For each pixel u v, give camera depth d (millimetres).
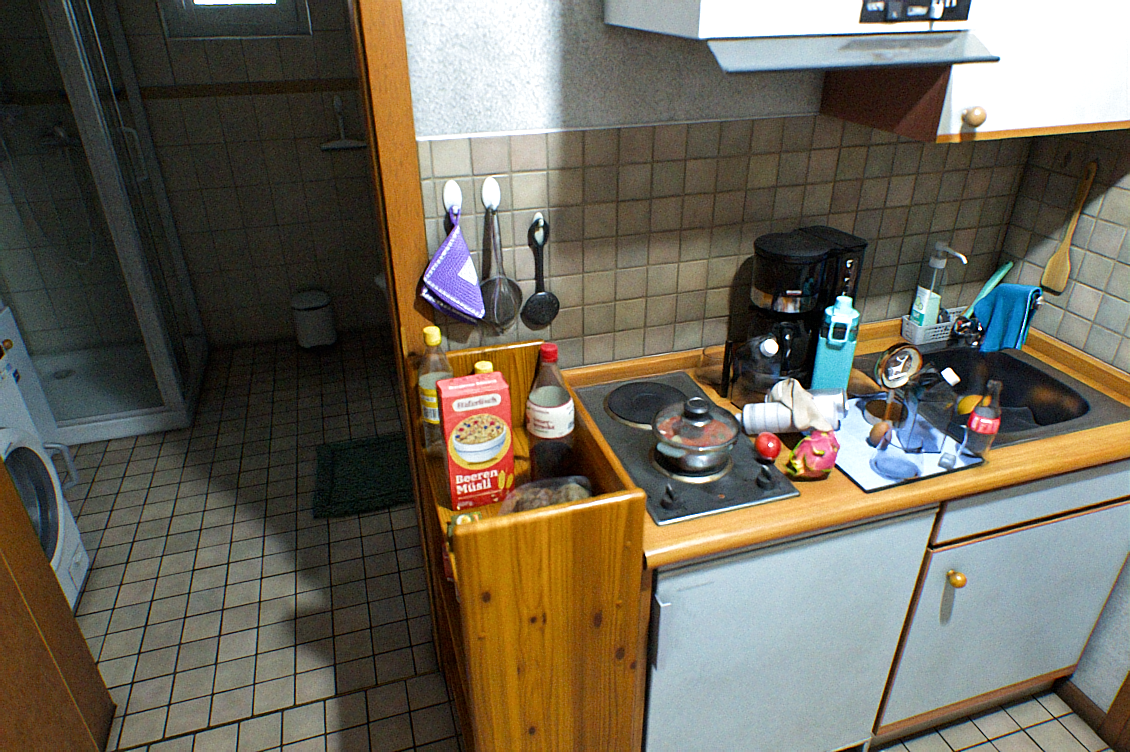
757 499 1347
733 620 1400
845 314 1516
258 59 3315
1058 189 1778
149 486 2822
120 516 2665
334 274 3862
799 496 1364
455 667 1972
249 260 3702
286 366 3671
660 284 1691
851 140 1668
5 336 2663
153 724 1928
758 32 1080
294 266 3782
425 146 1396
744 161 1612
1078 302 1773
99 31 3096
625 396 1660
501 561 1119
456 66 1353
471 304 1510
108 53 3140
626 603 1247
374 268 3912
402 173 1397
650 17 1199
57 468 2925
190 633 2193
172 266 3605
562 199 1526
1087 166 1690
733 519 1308
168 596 2324
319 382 3528
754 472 1424
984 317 1853
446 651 1963
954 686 1775
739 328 1817
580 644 1260
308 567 2433
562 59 1404
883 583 1491
